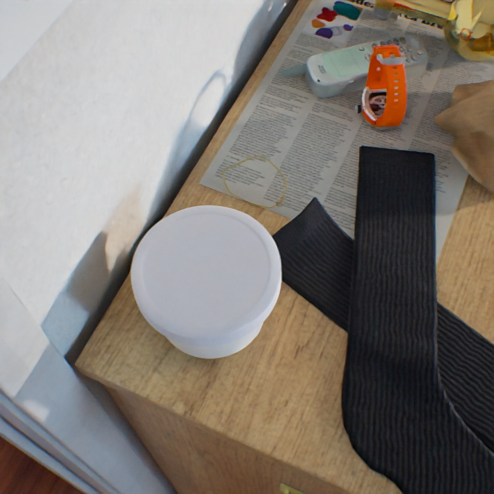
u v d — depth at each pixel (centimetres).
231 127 67.1
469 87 67.2
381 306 55.8
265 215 61.6
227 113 72.1
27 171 40.3
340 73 67.6
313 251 58.8
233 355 54.6
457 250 59.4
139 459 84.3
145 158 56.2
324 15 75.7
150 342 55.3
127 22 44.9
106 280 57.7
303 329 55.7
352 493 49.0
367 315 55.4
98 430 65.5
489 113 60.7
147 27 47.9
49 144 41.5
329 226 59.4
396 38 70.1
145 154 55.9
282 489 66.8
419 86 69.7
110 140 49.1
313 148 65.5
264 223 61.1
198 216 52.8
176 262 50.7
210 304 48.8
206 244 51.5
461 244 59.7
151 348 55.0
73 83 41.5
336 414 51.9
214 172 64.2
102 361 54.4
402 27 74.5
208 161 64.9
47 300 48.8
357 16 75.5
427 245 59.2
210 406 52.4
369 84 67.7
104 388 66.9
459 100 66.7
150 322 49.2
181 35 53.8
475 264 58.6
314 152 65.3
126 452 77.6
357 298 56.3
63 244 48.0
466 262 58.7
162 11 49.1
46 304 48.8
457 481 48.6
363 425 51.0
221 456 66.6
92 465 68.6
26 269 44.3
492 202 62.0
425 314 55.3
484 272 58.2
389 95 61.3
